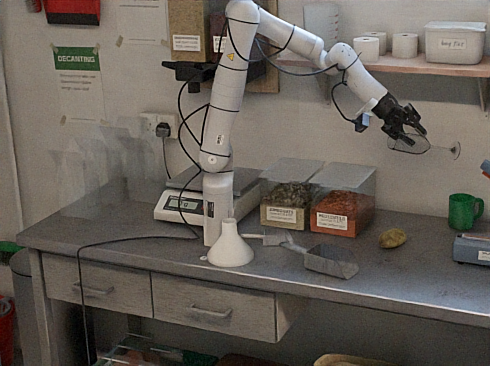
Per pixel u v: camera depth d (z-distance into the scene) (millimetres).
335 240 2584
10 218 3590
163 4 2954
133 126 3172
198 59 2729
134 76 3100
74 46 3172
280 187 2792
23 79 3325
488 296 2203
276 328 2459
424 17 2586
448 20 2558
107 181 3306
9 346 3627
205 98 3002
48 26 3194
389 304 2217
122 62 3103
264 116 2925
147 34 3020
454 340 2884
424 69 2412
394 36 2544
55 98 3287
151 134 3105
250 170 2906
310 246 2547
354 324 3033
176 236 2656
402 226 2671
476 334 2842
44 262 2755
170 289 2567
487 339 2831
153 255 2523
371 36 2569
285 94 2865
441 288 2255
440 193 2741
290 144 2916
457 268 2368
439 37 2419
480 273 2333
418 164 2742
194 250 2548
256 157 2989
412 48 2536
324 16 2720
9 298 3685
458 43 2404
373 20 2656
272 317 2439
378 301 2228
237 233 2475
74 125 3289
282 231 2593
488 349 2841
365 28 2675
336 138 2836
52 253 2730
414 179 2764
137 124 3161
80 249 2597
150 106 3112
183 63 2677
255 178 2826
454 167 2694
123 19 3043
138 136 3176
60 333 3190
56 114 3310
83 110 3246
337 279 2328
